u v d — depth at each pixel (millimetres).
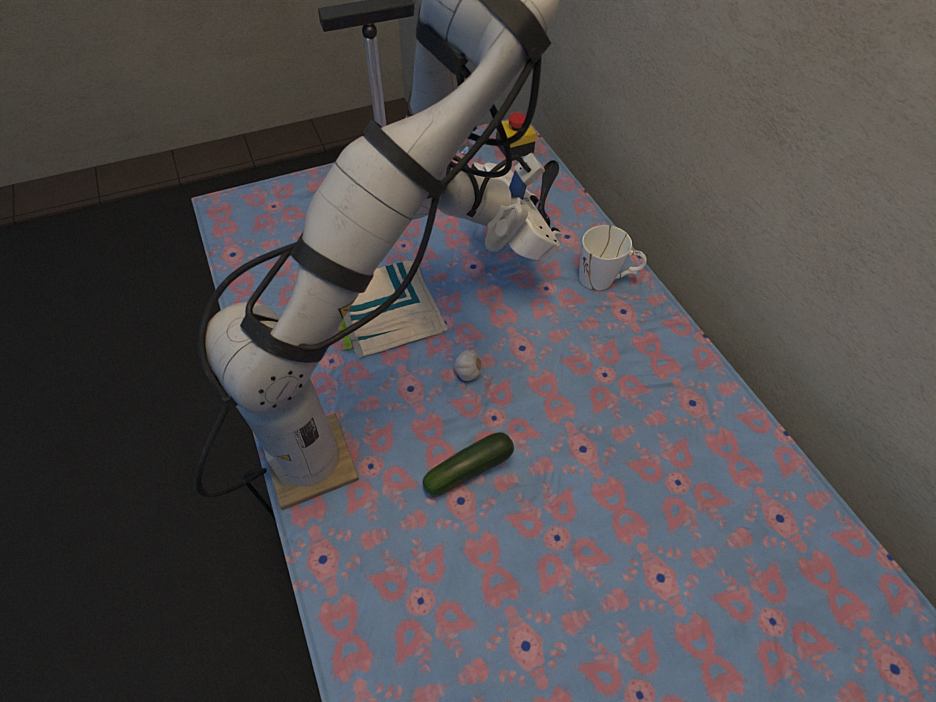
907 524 893
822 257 875
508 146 619
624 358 996
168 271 2051
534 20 481
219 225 1159
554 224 1180
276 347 565
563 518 836
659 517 840
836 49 756
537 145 1325
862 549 821
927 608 779
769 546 820
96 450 1663
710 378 977
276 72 2338
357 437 902
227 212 1180
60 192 2250
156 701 1323
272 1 2134
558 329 1029
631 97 1165
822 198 843
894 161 734
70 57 2020
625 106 1191
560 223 1182
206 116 2363
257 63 2282
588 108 1317
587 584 786
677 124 1068
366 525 825
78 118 2180
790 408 1038
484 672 724
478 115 526
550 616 762
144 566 1487
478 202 848
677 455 896
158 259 2082
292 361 585
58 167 2288
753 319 1050
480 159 1293
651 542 819
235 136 2470
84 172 2318
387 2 1014
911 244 748
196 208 1185
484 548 810
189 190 2292
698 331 1033
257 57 2264
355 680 717
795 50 808
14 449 1661
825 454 998
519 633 750
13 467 1630
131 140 2318
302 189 1225
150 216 2205
